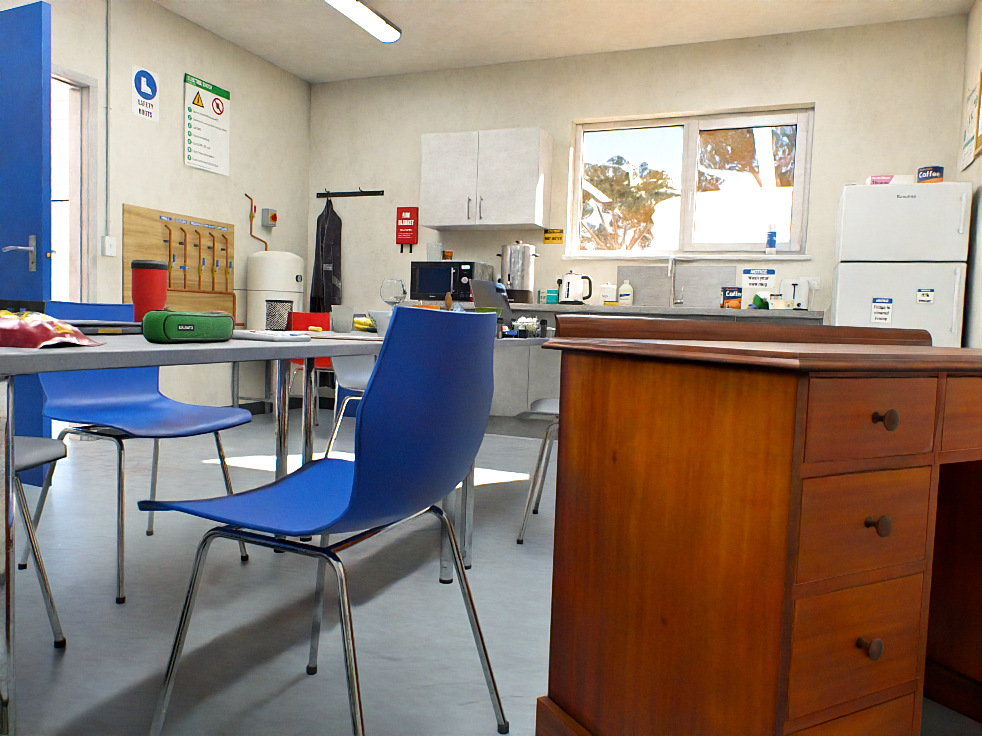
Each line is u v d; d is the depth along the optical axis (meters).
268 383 5.730
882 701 1.034
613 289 4.918
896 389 0.998
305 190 6.108
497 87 5.480
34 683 1.533
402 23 4.785
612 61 5.149
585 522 1.296
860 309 4.015
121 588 1.966
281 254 5.309
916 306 3.913
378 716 1.453
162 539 2.524
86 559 2.297
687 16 4.524
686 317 4.471
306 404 2.525
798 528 0.926
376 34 4.794
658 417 1.129
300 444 4.461
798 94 4.710
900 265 3.933
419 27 4.841
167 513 2.848
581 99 5.244
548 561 2.434
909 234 3.911
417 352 1.080
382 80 5.844
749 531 0.972
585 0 4.351
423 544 2.570
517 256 4.955
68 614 1.883
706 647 1.039
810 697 0.959
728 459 1.004
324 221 5.976
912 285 3.916
